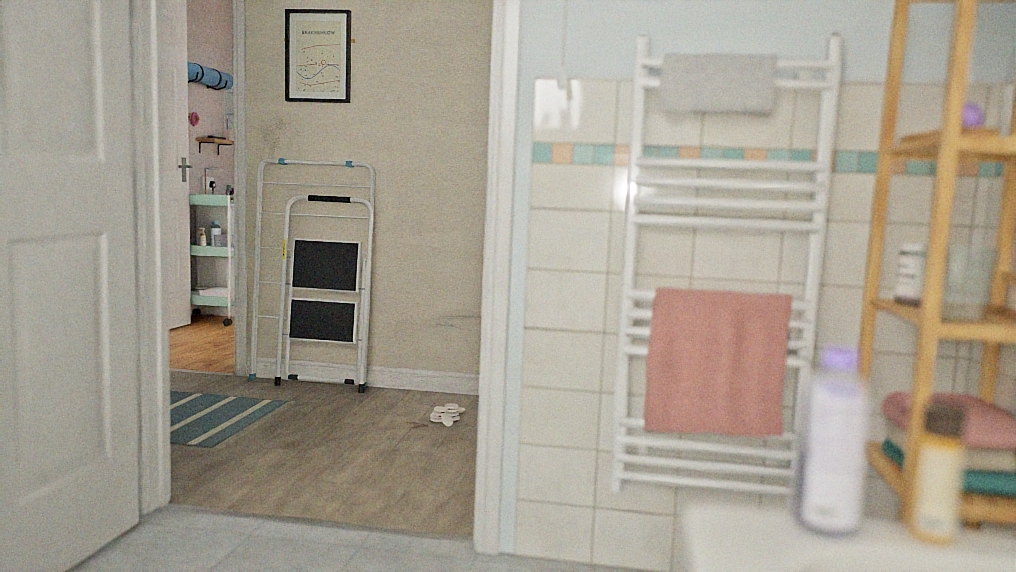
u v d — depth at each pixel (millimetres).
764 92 1685
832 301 1803
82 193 1798
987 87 1700
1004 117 1678
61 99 1718
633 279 1798
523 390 1948
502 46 1851
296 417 3089
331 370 3627
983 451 1421
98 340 1889
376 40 3425
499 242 1904
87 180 1811
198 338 4523
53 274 1724
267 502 2269
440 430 2994
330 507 2250
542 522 1980
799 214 1792
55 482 1776
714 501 1902
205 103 5279
